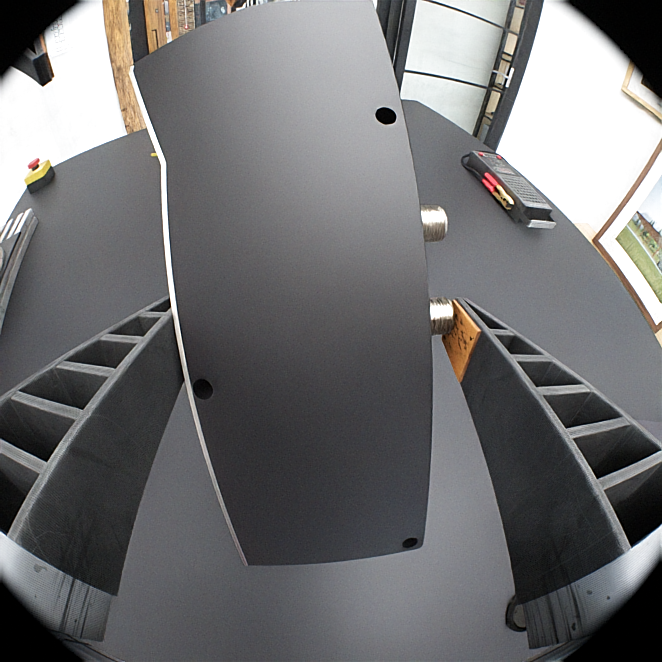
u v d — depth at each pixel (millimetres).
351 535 87
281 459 81
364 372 77
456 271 398
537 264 427
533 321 362
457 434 279
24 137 653
